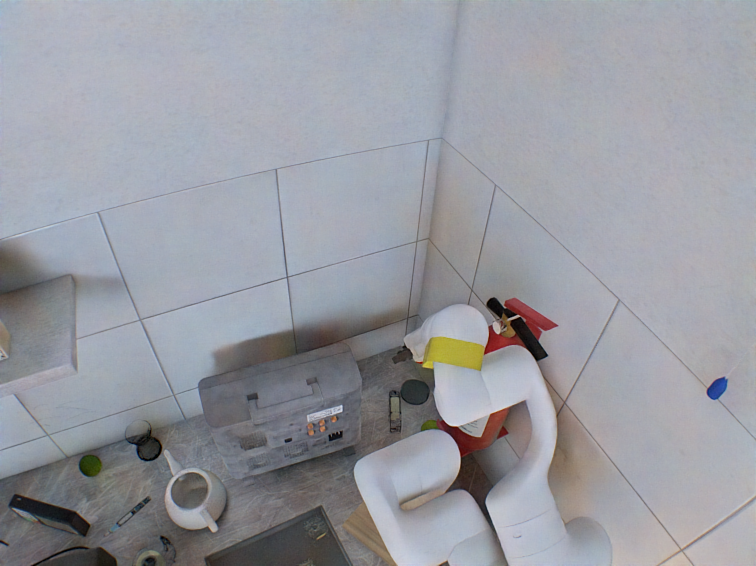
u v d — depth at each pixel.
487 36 0.728
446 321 0.615
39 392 0.860
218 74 0.665
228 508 0.977
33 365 0.607
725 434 0.531
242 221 0.853
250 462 1.021
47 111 0.574
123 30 0.561
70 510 0.849
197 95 0.670
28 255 0.686
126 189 0.707
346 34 0.715
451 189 0.964
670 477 0.630
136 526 0.922
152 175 0.715
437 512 0.709
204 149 0.731
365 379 1.250
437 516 0.703
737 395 0.505
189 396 1.079
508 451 1.043
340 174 0.888
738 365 0.497
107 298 0.812
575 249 0.698
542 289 0.794
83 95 0.587
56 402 0.897
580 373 0.761
